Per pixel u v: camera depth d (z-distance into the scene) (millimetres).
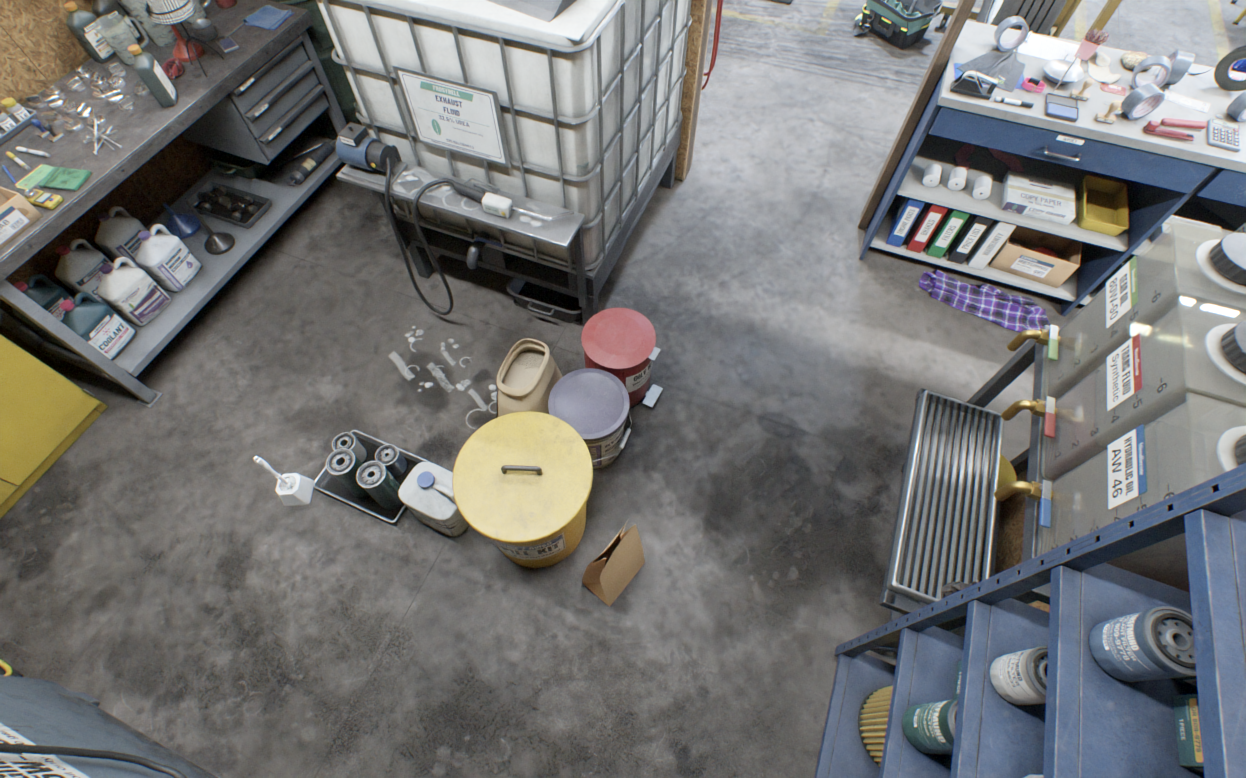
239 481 2557
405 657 2196
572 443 2070
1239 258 1189
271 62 2722
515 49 1819
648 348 2426
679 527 2436
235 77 2582
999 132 2379
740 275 3121
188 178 3214
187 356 2891
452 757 2035
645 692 2130
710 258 3184
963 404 2039
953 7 4138
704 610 2271
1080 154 2329
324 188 3492
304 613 2279
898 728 1523
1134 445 1174
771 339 2911
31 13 2393
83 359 2694
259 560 2384
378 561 2377
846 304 3017
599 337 2442
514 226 2210
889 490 2509
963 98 2335
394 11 1855
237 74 2586
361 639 2229
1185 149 2170
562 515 1939
